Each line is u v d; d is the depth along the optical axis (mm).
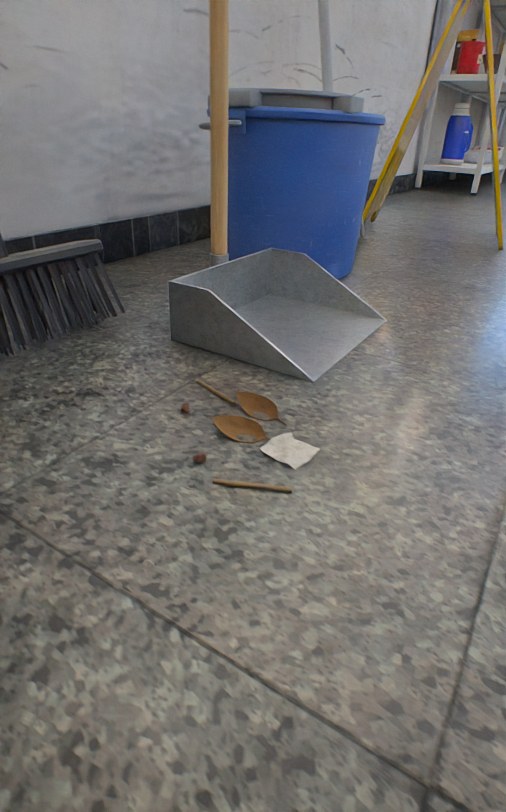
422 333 660
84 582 285
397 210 1720
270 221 761
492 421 463
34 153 751
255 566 301
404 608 277
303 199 747
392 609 276
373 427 446
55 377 511
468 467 397
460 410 479
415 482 378
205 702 228
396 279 898
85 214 865
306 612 273
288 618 269
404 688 237
